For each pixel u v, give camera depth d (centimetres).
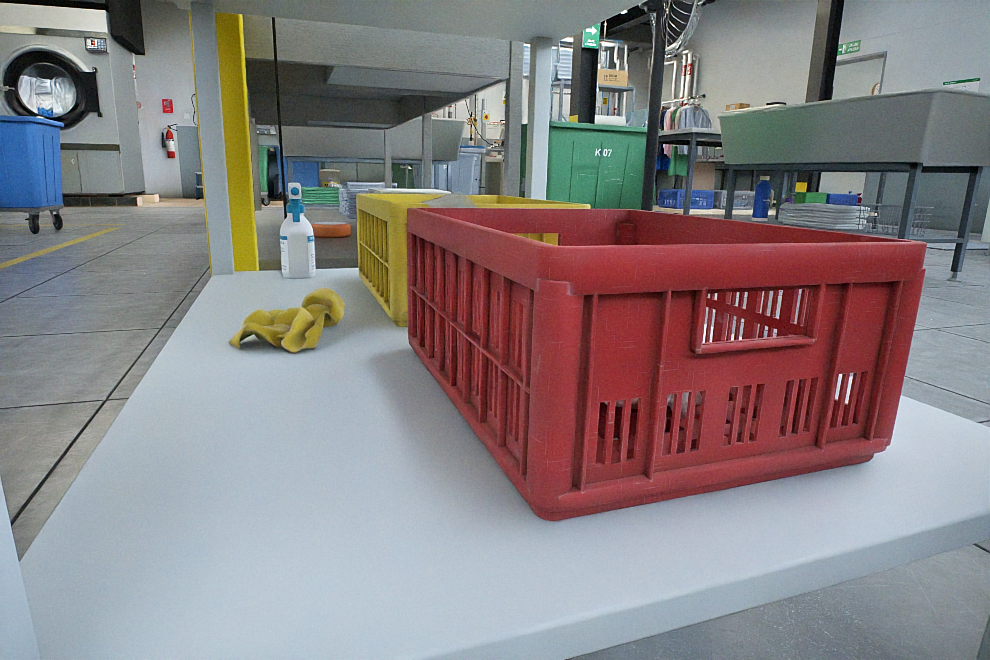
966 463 45.0
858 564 34.8
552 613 28.6
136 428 47.8
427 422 50.6
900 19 724.9
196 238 406.2
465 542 34.1
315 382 59.6
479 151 859.3
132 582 29.8
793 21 879.9
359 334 77.9
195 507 36.8
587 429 34.4
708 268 34.5
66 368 135.4
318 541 33.8
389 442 46.6
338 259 166.8
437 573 31.3
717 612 31.6
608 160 388.0
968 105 260.0
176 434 46.9
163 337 162.9
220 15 121.4
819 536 35.3
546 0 103.7
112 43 728.1
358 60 156.8
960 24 659.0
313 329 69.8
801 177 727.4
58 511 35.8
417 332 67.9
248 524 35.2
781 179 400.7
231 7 111.5
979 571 70.4
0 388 121.9
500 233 38.5
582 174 383.6
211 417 50.4
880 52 752.3
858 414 43.2
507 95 173.4
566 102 1191.1
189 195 1008.8
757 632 60.2
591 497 35.7
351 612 28.3
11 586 22.2
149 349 151.6
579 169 381.6
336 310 75.4
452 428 49.5
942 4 675.8
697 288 34.6
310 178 823.9
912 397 129.9
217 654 25.5
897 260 39.5
